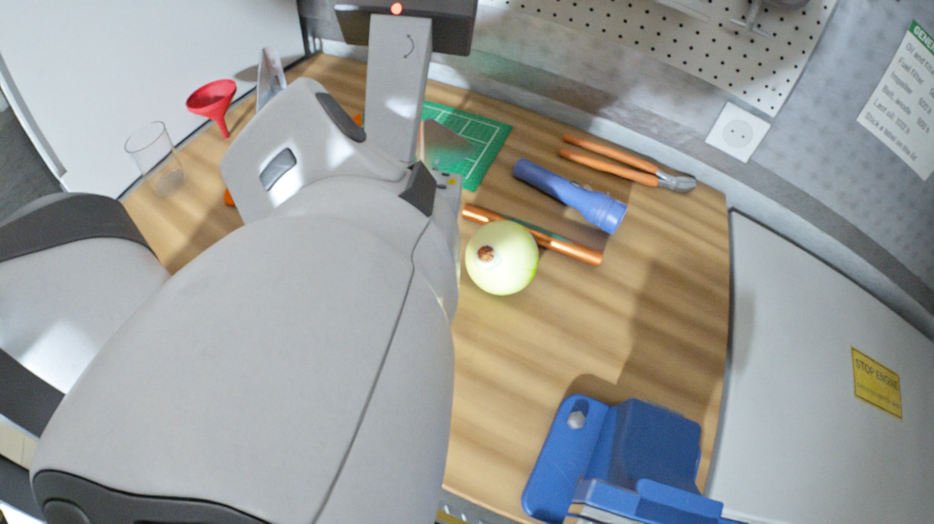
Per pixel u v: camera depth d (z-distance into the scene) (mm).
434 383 77
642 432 261
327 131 142
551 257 453
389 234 113
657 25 419
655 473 228
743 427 329
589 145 581
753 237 515
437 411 74
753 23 330
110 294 91
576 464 296
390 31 152
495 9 535
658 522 176
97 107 368
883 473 250
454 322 393
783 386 358
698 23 386
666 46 435
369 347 64
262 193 152
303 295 64
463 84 674
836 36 287
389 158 162
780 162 468
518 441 321
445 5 146
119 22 337
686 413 338
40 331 66
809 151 423
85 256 88
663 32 422
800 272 478
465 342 380
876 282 462
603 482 195
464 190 510
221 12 497
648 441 256
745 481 289
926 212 314
